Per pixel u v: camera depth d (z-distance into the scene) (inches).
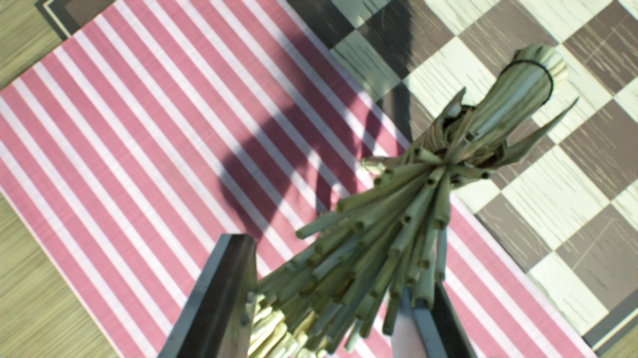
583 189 10.77
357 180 10.87
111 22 11.64
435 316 3.37
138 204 11.04
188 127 11.22
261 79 11.28
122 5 11.68
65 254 10.97
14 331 10.97
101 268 10.89
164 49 11.49
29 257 11.17
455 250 10.58
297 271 4.30
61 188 11.17
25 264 11.16
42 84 11.52
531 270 10.60
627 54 11.11
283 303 4.52
